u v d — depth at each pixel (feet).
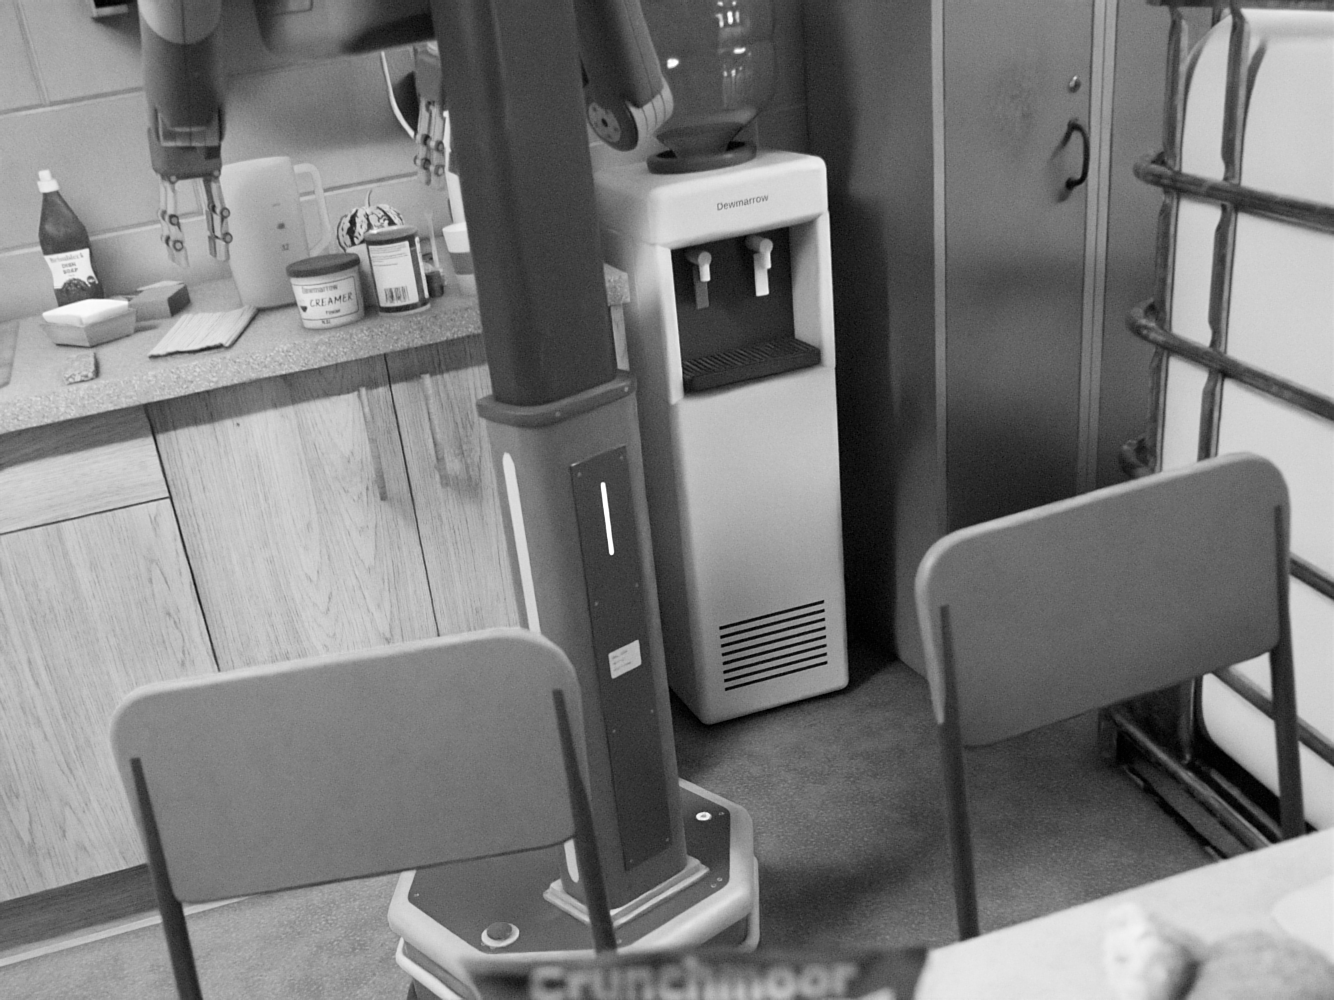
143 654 7.181
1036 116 7.708
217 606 7.183
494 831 4.116
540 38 4.603
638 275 8.032
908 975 1.841
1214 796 7.044
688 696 9.184
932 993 2.979
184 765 4.004
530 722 4.020
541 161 4.744
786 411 8.285
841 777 8.420
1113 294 8.298
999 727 4.286
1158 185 6.461
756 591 8.739
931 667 4.178
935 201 7.753
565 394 5.095
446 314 6.755
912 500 8.848
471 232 4.897
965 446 8.452
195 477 6.881
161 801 4.033
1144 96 7.833
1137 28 7.657
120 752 3.982
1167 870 7.236
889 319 8.544
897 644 9.579
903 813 8.005
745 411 8.213
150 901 8.020
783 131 8.890
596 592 5.394
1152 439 7.036
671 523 8.606
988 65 7.515
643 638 5.618
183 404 6.721
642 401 8.539
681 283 8.153
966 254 7.935
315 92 8.060
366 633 7.469
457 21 4.515
